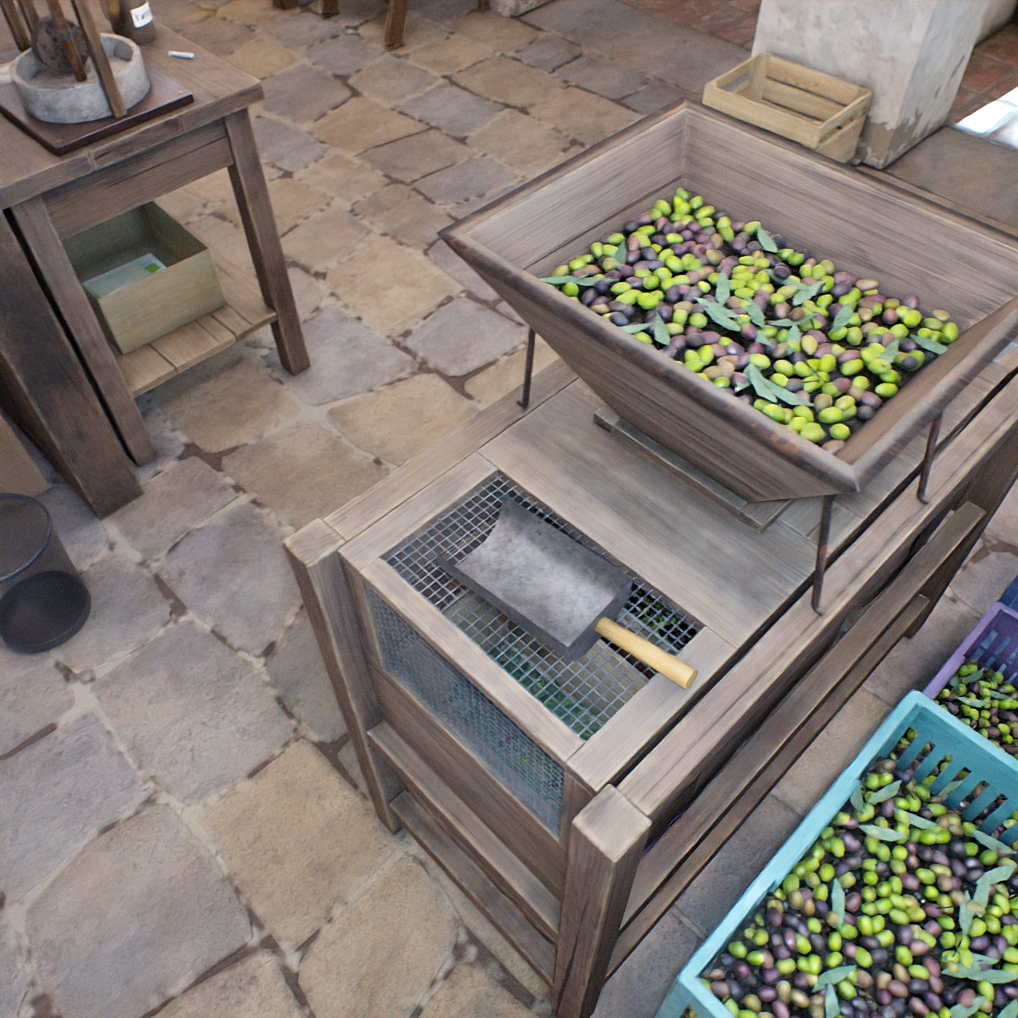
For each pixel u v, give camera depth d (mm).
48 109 1740
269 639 1962
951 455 1113
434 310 2677
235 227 2968
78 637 1970
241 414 2406
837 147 3003
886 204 967
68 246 2382
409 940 1569
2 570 2089
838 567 1009
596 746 875
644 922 1440
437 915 1595
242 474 2269
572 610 981
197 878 1641
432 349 2559
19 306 1740
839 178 993
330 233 2934
